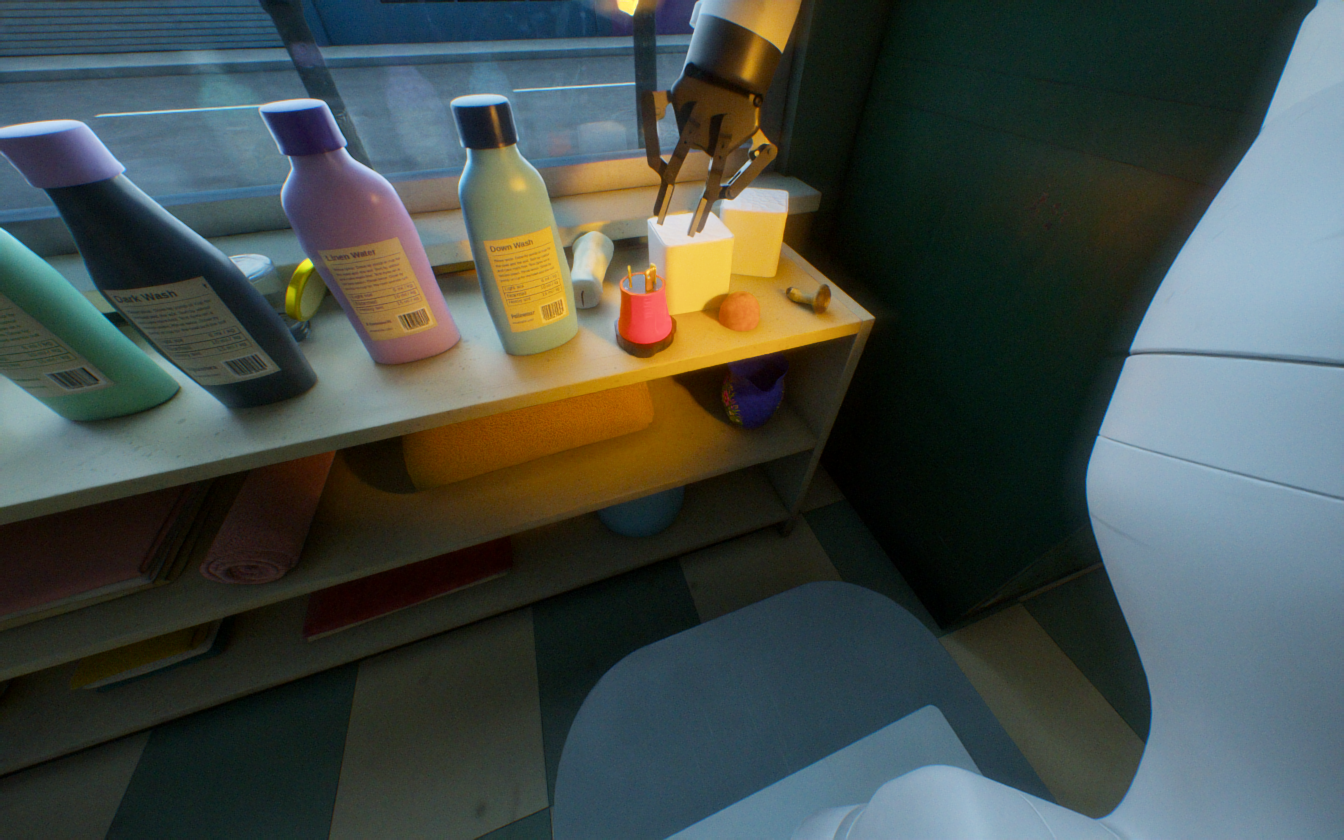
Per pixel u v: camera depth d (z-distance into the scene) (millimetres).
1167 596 128
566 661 751
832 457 1003
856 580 851
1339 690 102
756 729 444
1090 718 689
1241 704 119
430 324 456
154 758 659
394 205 385
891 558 876
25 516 353
